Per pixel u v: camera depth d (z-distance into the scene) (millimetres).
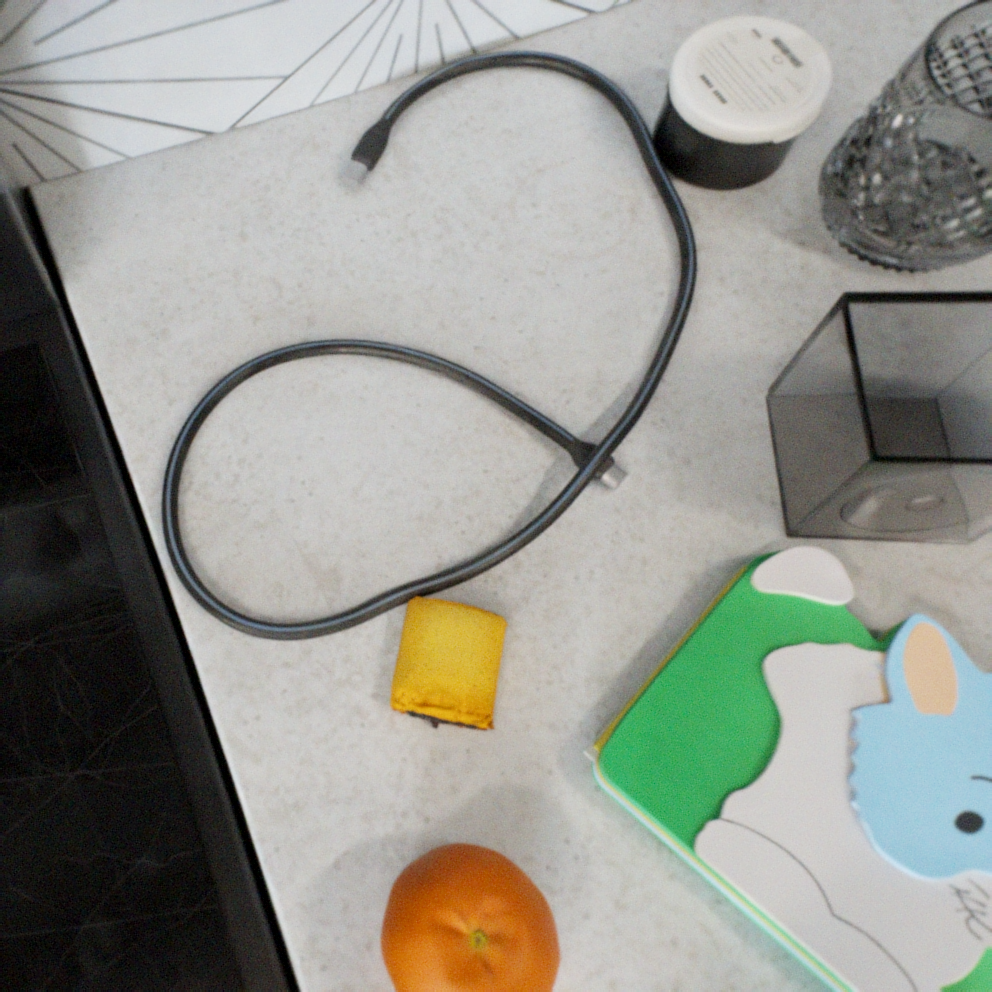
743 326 492
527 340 490
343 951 373
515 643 423
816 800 375
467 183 533
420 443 465
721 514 449
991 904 361
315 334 492
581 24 580
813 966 364
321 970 370
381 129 534
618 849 388
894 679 391
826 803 375
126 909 379
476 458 462
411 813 393
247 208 526
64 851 388
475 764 401
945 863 364
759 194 526
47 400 476
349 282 506
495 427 469
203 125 539
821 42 570
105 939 375
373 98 559
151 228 521
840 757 382
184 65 503
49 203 527
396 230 520
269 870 385
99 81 493
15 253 463
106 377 482
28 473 459
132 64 492
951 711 386
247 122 548
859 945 355
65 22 462
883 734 382
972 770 377
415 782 398
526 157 540
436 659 399
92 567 439
